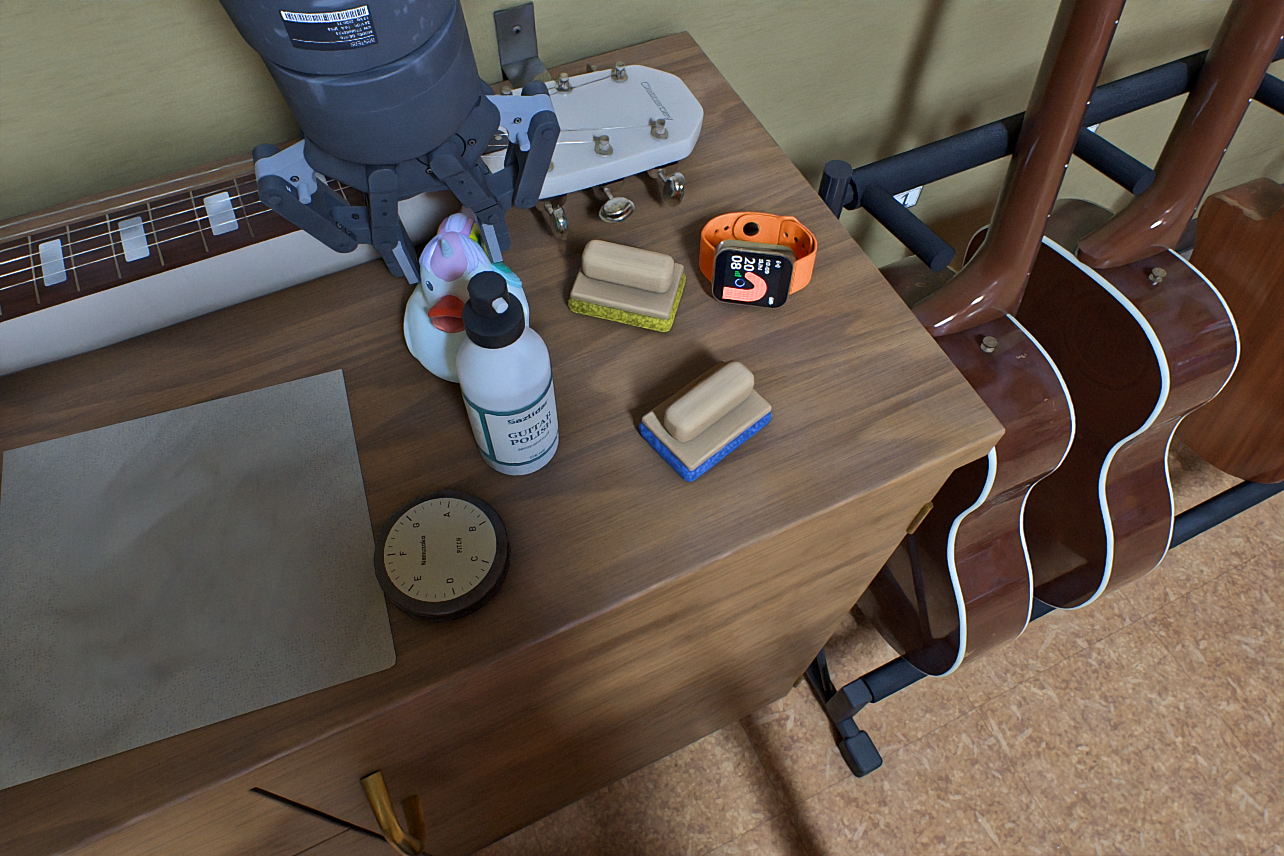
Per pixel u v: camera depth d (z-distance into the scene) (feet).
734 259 1.640
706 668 2.252
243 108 1.908
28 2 1.565
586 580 1.423
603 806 3.585
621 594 1.411
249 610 1.380
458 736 1.697
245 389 1.603
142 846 1.381
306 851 1.918
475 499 1.440
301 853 1.913
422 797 1.996
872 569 2.168
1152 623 4.054
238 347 1.652
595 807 3.583
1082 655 3.966
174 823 1.297
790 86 2.621
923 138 3.150
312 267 1.682
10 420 1.556
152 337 1.660
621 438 1.566
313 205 1.242
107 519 1.457
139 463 1.514
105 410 1.572
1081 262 2.772
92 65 1.699
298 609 1.383
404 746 1.585
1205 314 2.660
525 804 2.736
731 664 2.362
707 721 3.034
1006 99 3.183
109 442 1.535
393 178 1.184
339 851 2.071
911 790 3.645
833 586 2.125
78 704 1.298
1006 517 2.912
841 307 1.738
